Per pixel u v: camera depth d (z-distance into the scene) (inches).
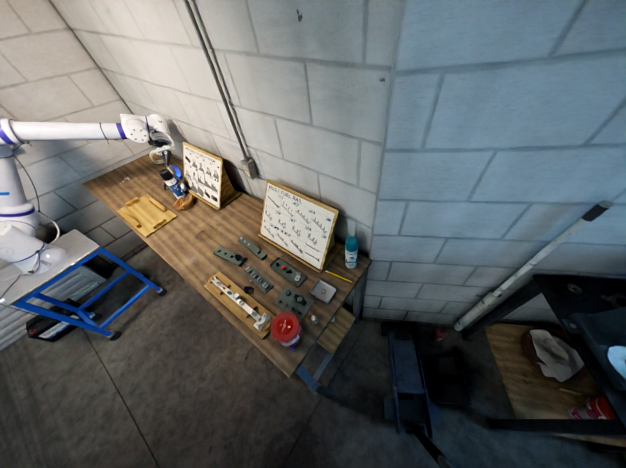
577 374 47.46
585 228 32.69
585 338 33.87
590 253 36.41
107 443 57.57
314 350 66.71
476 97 21.97
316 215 41.33
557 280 40.18
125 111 76.05
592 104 21.57
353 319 64.44
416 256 42.58
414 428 49.34
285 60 28.70
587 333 33.62
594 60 19.33
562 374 46.34
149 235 54.49
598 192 28.25
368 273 49.29
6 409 64.50
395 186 31.10
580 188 28.08
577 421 34.08
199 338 71.65
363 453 52.04
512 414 54.58
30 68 59.93
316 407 58.13
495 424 51.52
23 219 55.60
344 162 33.94
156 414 60.11
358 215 40.09
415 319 65.81
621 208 29.61
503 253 38.91
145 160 78.91
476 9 17.73
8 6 54.39
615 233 32.79
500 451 50.97
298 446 53.64
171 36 39.14
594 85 20.53
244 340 70.15
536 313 53.78
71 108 67.23
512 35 18.59
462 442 52.10
